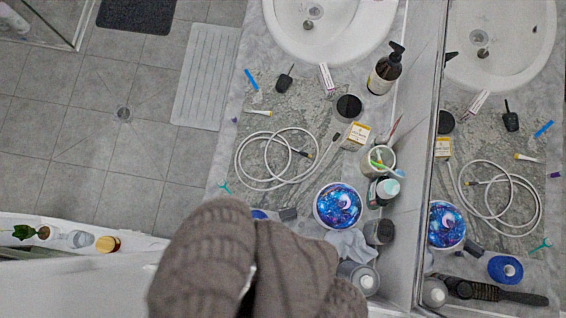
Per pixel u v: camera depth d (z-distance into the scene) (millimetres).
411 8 1065
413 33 992
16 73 1905
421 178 729
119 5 1987
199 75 1895
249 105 1051
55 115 1857
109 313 341
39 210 1756
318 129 1036
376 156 1013
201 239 280
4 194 1772
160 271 251
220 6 1990
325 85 1011
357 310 384
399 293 738
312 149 1024
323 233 978
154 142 1828
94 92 1884
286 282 278
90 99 1876
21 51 1931
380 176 897
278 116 1044
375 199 892
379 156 947
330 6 1250
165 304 191
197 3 1993
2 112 1860
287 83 1051
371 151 966
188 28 1961
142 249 1389
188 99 1867
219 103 1862
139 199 1768
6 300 323
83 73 1906
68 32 1870
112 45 1940
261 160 1017
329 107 1050
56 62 1919
